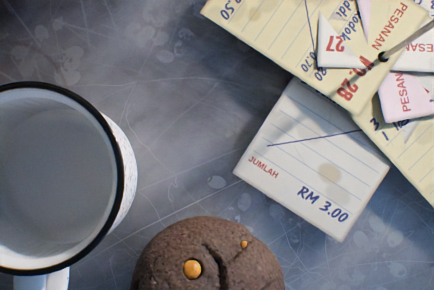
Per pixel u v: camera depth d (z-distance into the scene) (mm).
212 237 337
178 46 381
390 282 374
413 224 376
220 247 336
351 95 362
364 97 361
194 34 381
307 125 368
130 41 381
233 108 379
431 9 371
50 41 382
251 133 378
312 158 368
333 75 364
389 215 376
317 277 374
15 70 381
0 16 382
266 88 380
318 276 374
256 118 379
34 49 381
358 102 361
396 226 376
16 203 371
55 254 311
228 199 377
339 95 362
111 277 375
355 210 366
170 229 342
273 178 369
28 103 329
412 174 365
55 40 382
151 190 377
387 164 366
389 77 364
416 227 375
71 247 325
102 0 382
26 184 371
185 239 335
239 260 335
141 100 380
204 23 382
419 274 374
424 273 374
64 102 308
